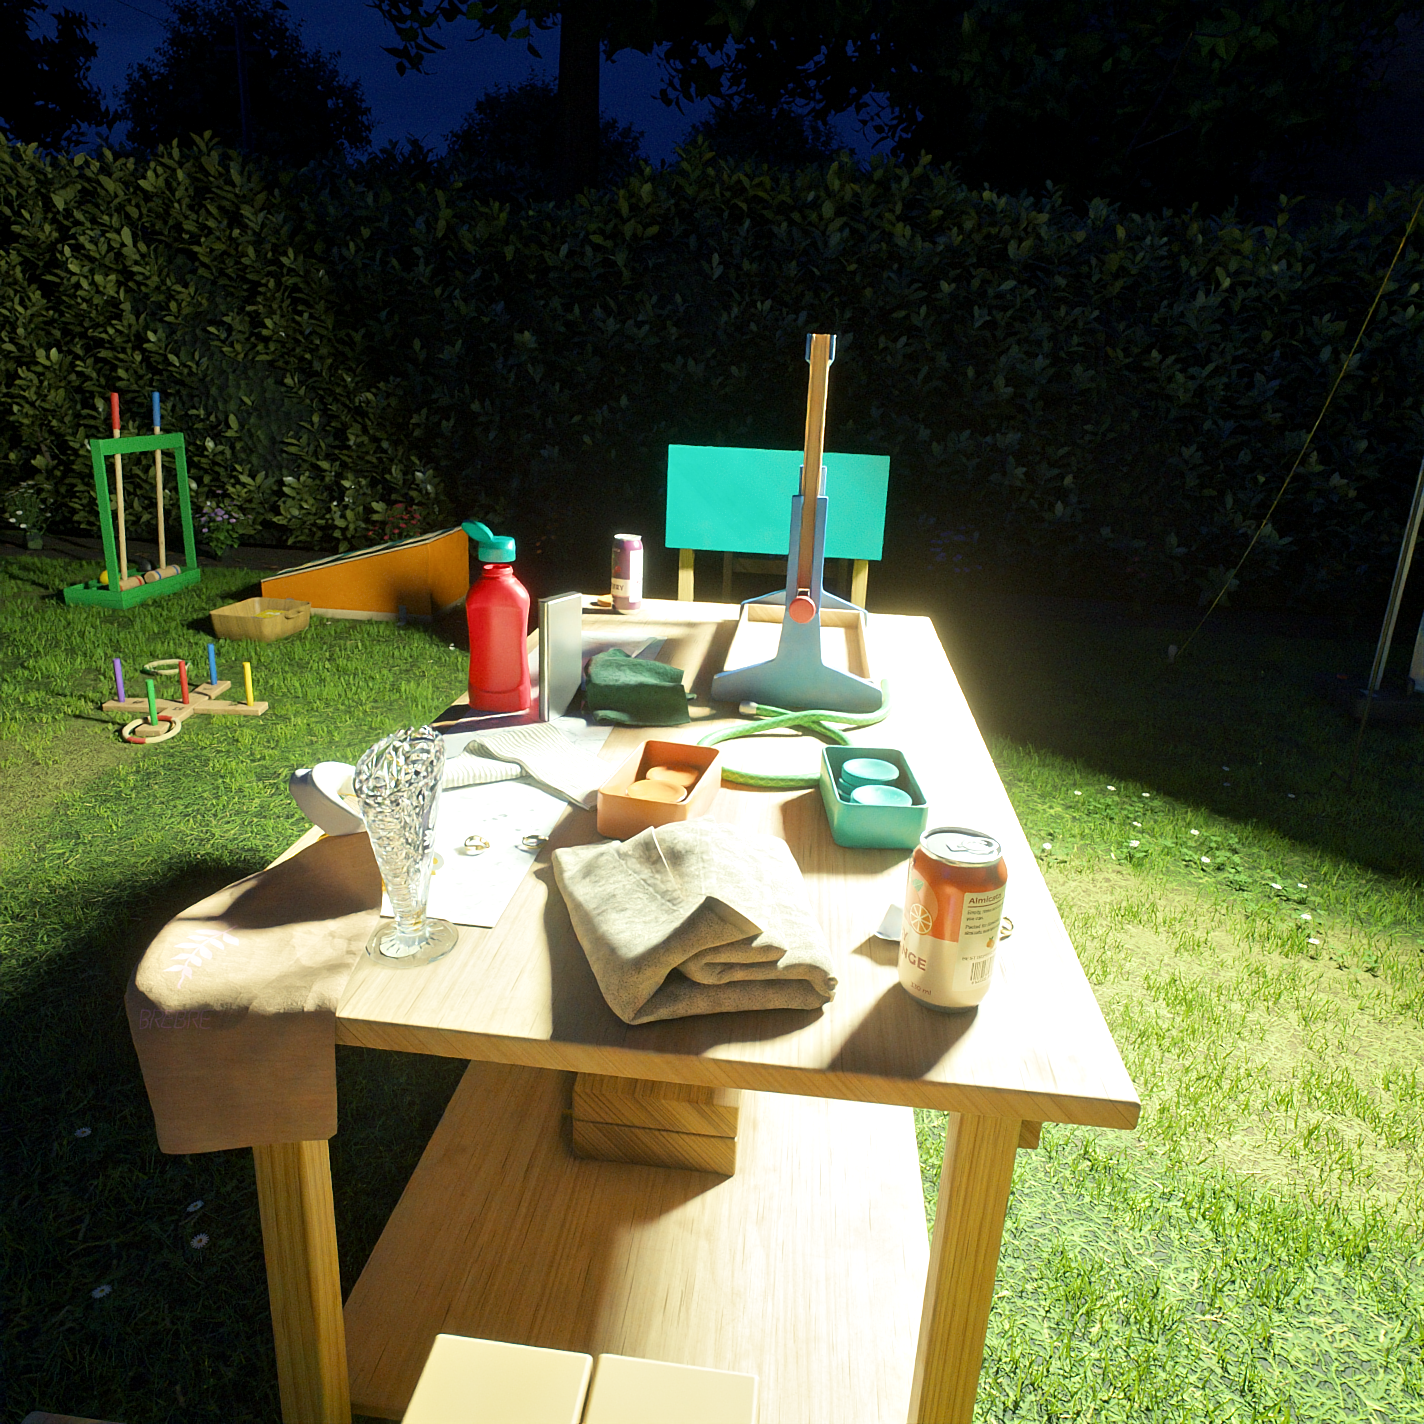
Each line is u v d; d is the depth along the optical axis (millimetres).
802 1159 1142
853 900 827
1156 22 6831
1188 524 4900
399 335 5115
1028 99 6471
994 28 6494
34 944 1770
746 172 4691
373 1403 854
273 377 5254
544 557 5443
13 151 5098
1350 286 4686
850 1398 874
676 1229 1041
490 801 982
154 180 4896
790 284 4701
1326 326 4545
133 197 5051
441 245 4900
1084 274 4712
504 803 979
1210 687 3642
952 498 5058
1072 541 5029
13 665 3320
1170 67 6552
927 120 8392
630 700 1235
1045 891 854
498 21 5589
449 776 998
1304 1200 1321
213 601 4290
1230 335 4732
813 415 1223
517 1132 1165
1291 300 4604
